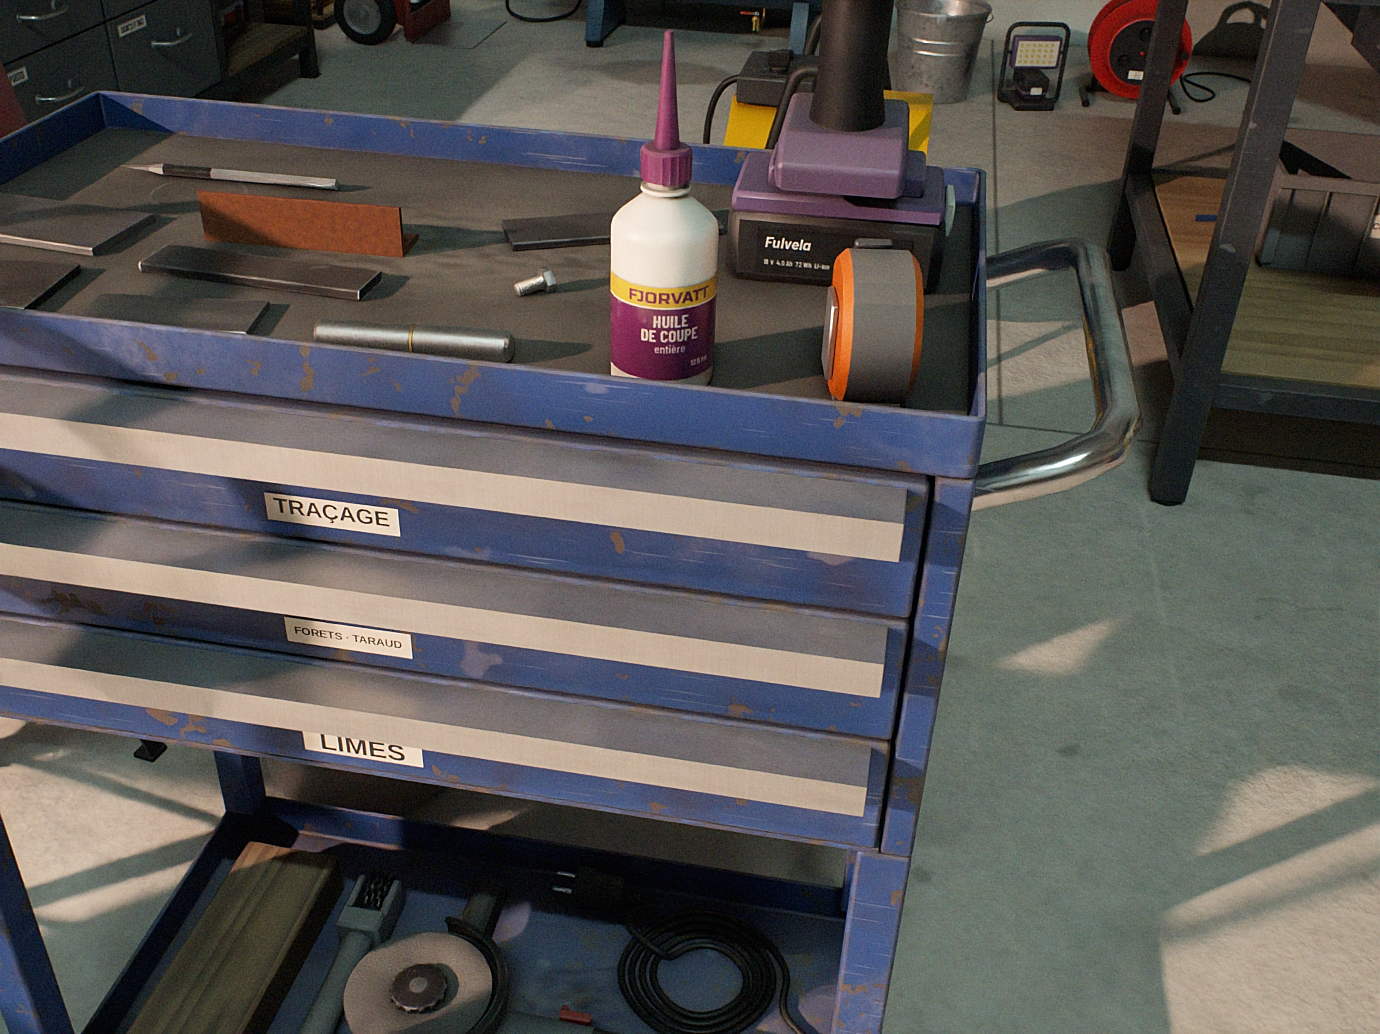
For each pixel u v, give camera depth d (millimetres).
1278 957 1415
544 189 892
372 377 638
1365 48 2114
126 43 3068
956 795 1600
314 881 1229
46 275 739
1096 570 2001
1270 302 2290
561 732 702
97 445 648
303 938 1198
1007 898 1471
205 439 634
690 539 652
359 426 647
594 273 778
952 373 685
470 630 667
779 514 599
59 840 1497
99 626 760
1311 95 4215
